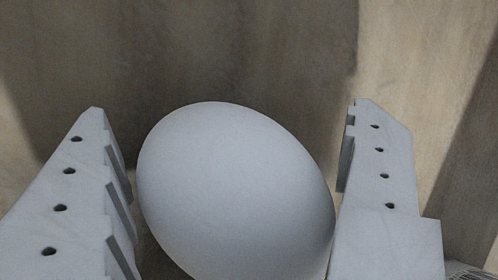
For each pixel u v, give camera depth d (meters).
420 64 0.151
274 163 0.085
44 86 0.092
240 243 0.085
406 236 0.063
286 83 0.123
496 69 0.177
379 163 0.090
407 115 0.155
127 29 0.097
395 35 0.140
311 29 0.122
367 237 0.062
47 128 0.094
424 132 0.164
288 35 0.118
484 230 0.214
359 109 0.104
